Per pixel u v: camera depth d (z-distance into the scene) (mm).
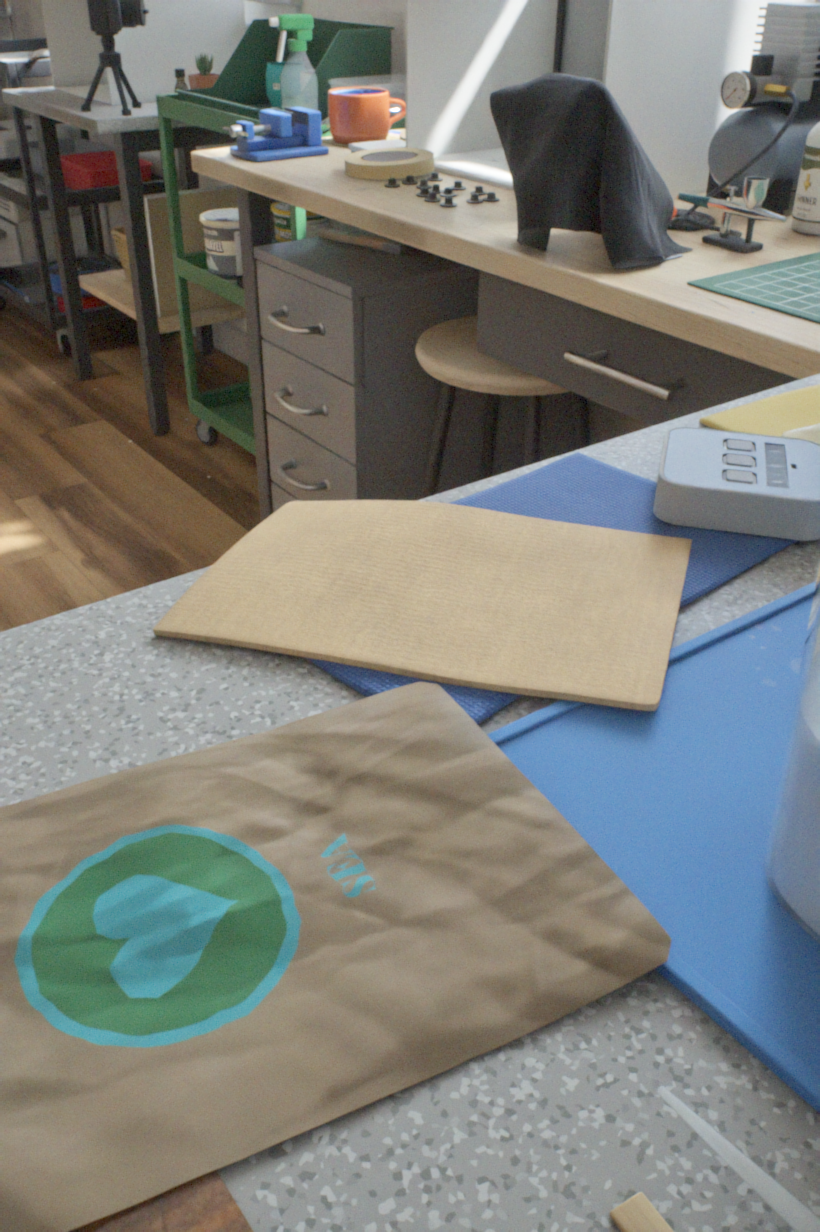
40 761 398
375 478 1794
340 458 1794
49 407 2983
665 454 572
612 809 374
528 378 1470
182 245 2494
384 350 1693
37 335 3502
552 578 502
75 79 2809
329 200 1478
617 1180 267
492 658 446
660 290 1100
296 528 548
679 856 355
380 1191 264
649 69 1355
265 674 445
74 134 3814
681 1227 257
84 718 420
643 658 442
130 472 2633
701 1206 261
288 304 1776
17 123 2939
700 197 1264
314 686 438
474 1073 291
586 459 620
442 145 1699
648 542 532
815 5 1291
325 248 1800
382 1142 274
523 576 504
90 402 3015
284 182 1556
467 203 1439
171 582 507
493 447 1793
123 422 2896
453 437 1856
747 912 335
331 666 445
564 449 2033
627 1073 291
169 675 444
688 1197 263
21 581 2194
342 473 1803
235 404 2738
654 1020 306
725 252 1230
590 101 1141
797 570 520
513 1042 299
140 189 2513
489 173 1582
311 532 541
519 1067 293
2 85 4232
